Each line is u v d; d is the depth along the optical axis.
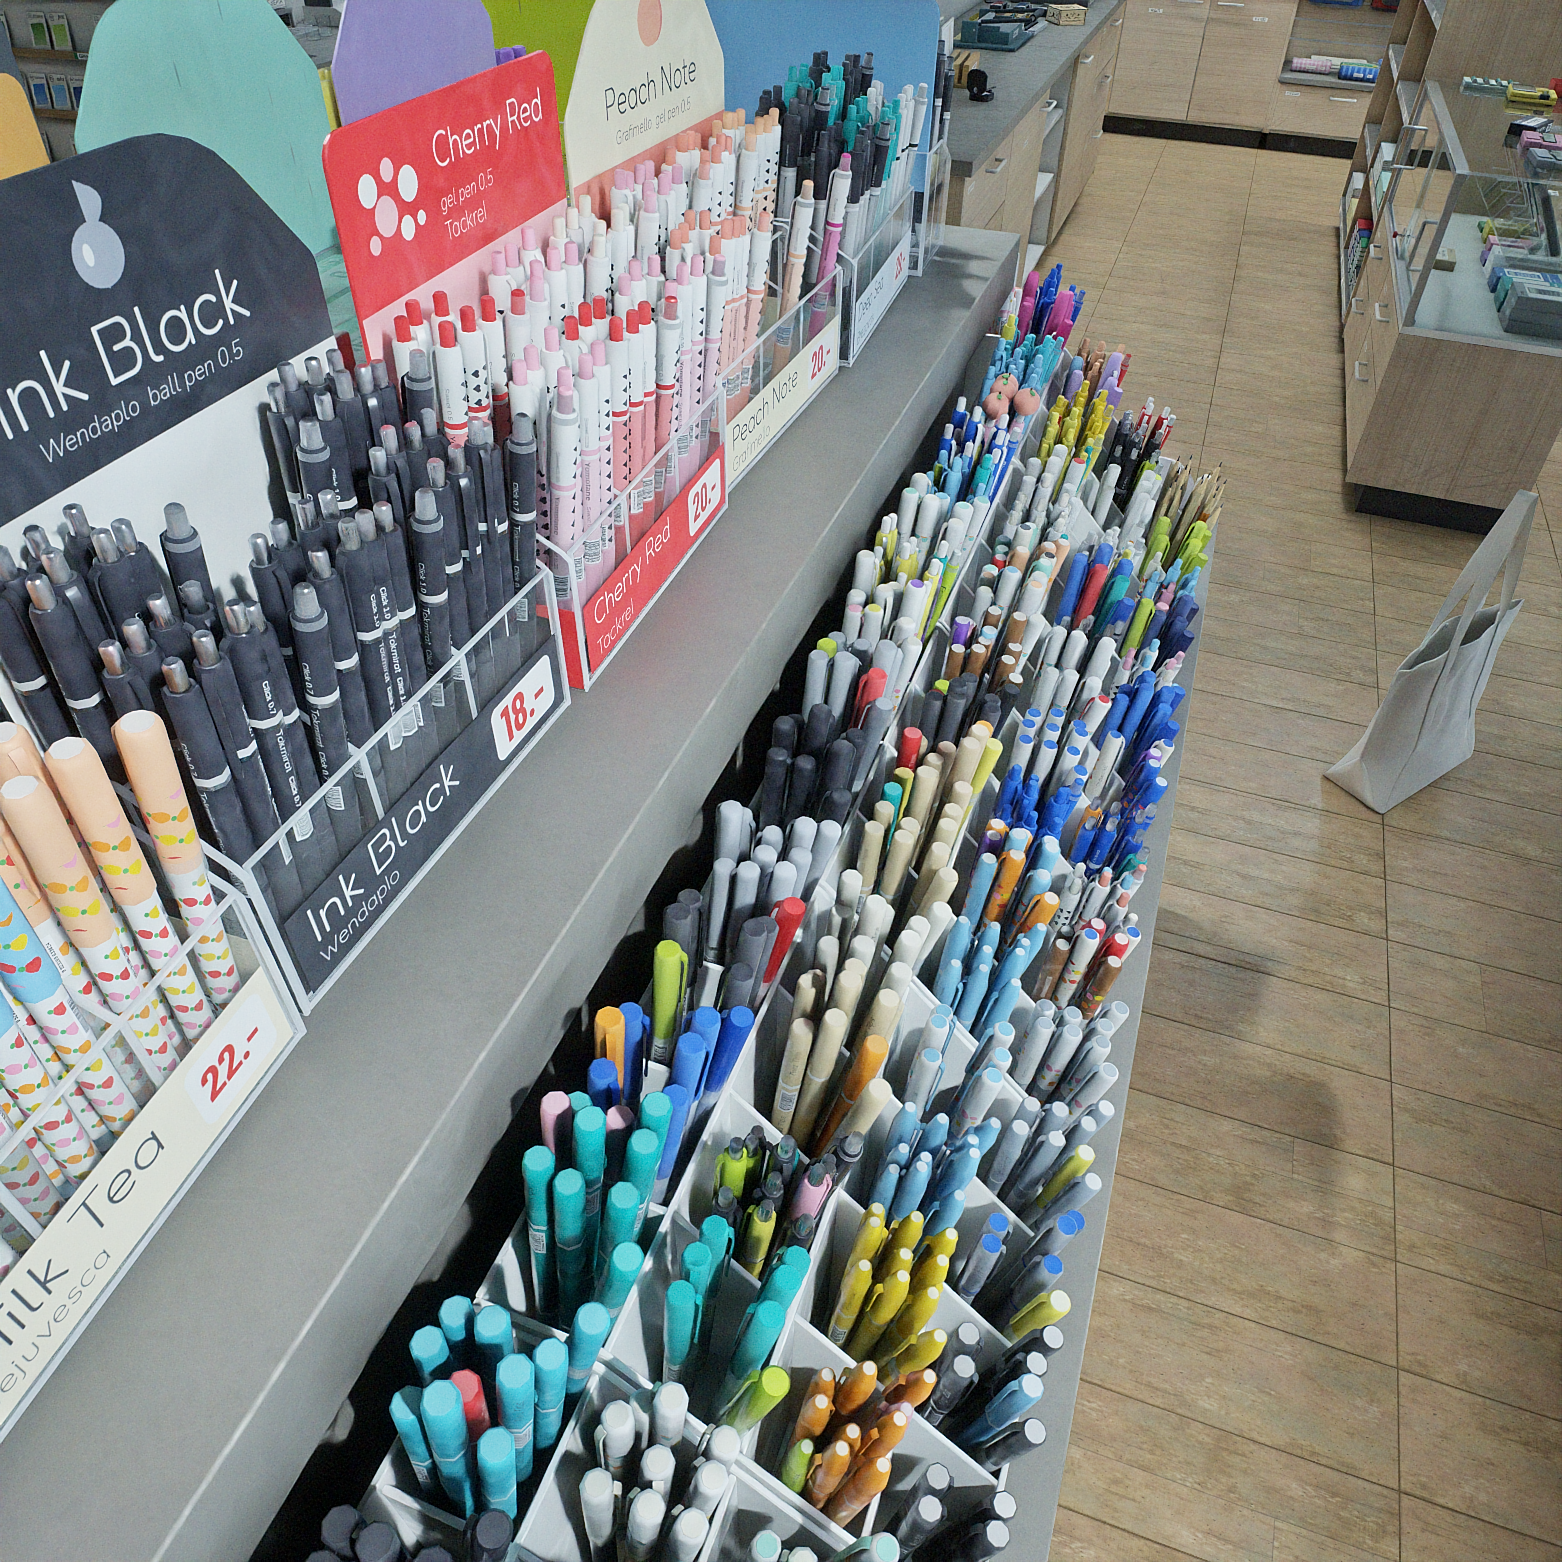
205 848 0.349
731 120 0.686
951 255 0.989
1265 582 3.098
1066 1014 0.636
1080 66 4.410
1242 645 2.881
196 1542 0.291
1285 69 6.325
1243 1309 1.658
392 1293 0.364
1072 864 0.785
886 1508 0.584
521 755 0.497
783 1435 0.556
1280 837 2.378
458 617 0.434
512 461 0.432
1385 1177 1.812
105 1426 0.299
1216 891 2.266
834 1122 0.522
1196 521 1.052
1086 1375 1.590
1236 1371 1.593
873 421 0.746
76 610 0.318
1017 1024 0.695
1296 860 2.329
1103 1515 1.461
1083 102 4.733
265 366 0.410
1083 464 0.878
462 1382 0.330
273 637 0.336
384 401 0.419
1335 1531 1.445
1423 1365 1.597
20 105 0.517
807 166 0.766
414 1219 0.367
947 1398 0.526
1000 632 0.800
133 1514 0.284
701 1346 0.507
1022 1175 0.611
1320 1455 1.512
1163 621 0.924
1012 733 0.785
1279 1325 1.640
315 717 0.369
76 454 0.348
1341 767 2.444
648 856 0.495
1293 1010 2.053
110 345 0.349
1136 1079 1.947
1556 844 2.366
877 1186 0.523
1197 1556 1.426
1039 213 4.732
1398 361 3.070
